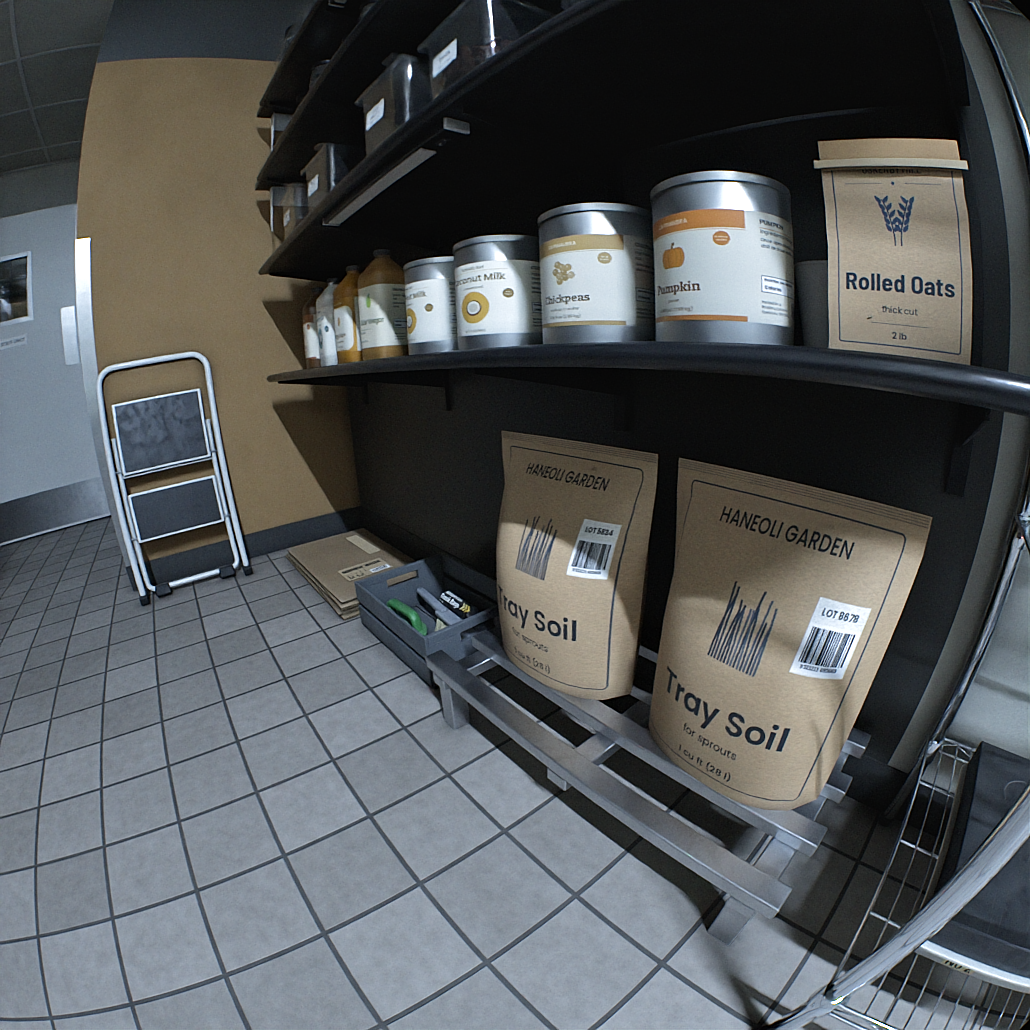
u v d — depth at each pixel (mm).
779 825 450
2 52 597
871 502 384
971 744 430
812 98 365
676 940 444
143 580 1470
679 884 527
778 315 387
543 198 830
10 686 856
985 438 385
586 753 646
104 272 1127
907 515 355
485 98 468
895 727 534
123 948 360
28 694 844
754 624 456
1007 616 388
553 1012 369
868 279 298
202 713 889
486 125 548
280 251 1122
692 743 532
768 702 434
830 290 326
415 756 812
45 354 1915
